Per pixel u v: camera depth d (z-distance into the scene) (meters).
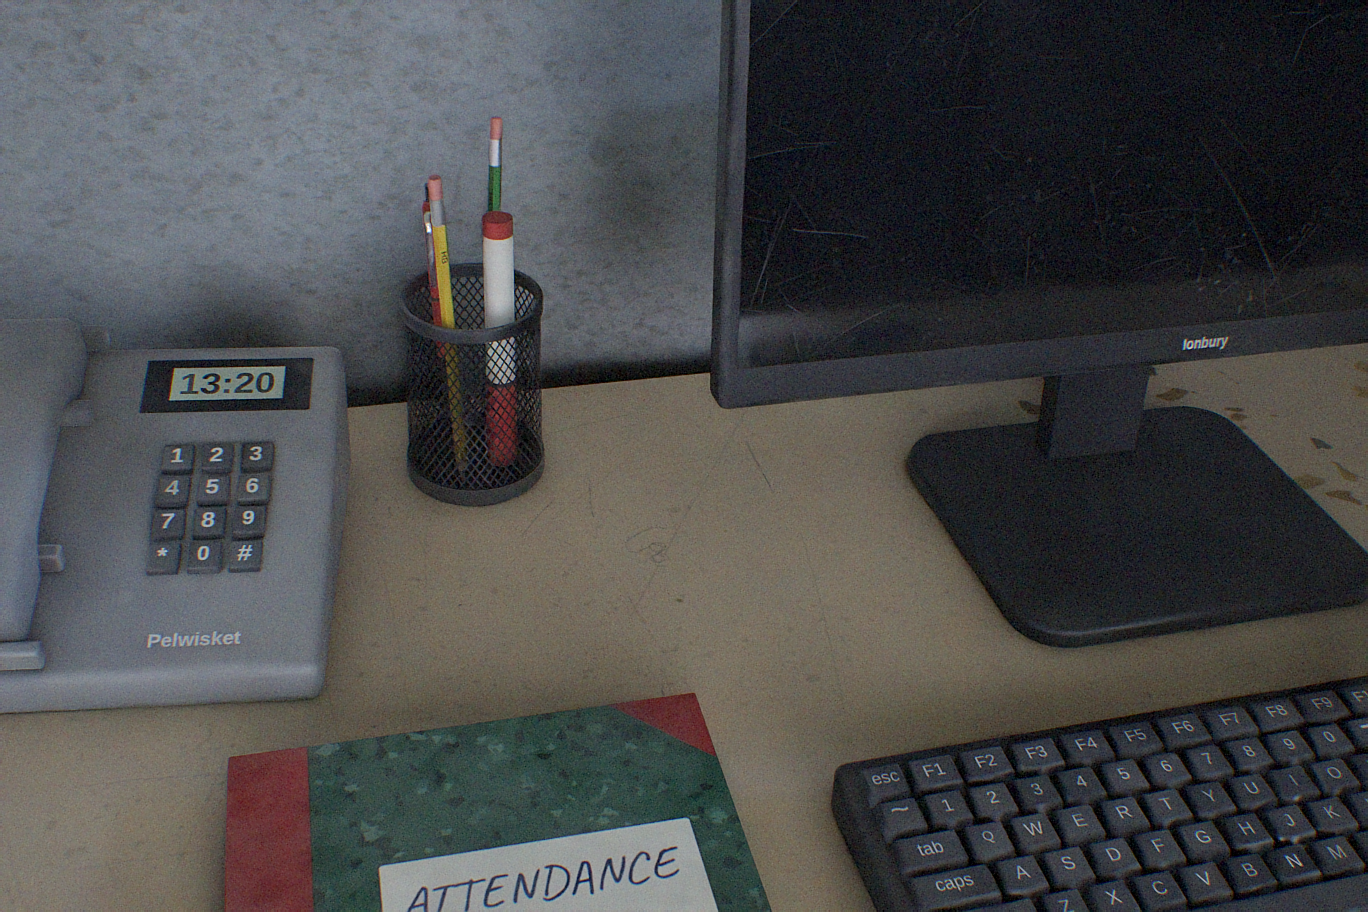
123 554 0.733
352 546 0.814
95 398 0.794
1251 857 0.628
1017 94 0.694
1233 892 0.619
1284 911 0.606
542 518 0.845
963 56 0.679
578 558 0.815
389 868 0.602
